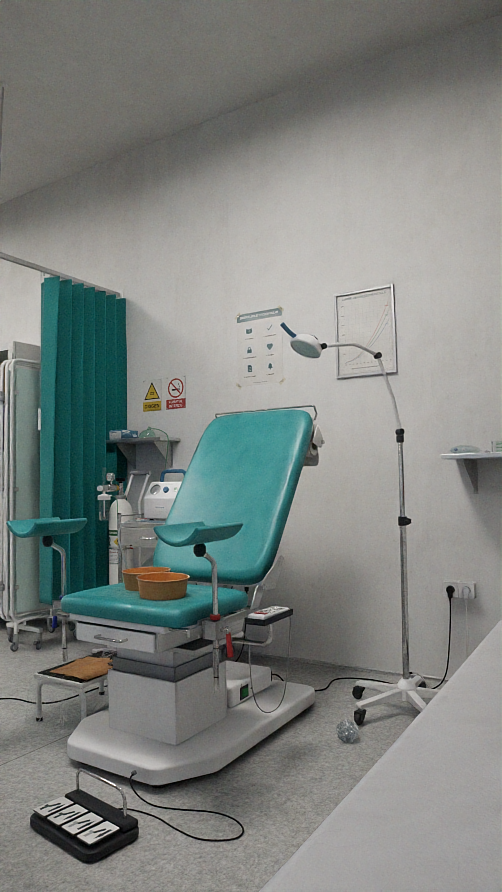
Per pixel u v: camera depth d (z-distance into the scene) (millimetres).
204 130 3770
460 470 2886
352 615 3137
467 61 2932
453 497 2898
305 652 3266
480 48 2900
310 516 3285
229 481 2690
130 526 3284
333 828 123
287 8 2827
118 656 2215
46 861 1523
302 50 3128
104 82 3354
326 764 2067
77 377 3642
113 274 4121
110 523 3554
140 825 1699
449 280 2947
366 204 3188
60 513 3529
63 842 1573
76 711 2592
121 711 2167
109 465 3855
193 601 2036
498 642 260
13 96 3443
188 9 2821
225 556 2441
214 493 2686
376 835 119
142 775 1894
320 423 3277
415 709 2549
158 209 3937
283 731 2359
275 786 1920
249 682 2485
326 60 3209
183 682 2086
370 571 3097
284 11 2846
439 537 2924
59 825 1616
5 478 3612
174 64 3221
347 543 3169
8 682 2978
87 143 3982
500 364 2810
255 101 3571
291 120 3445
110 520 3555
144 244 3986
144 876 1465
